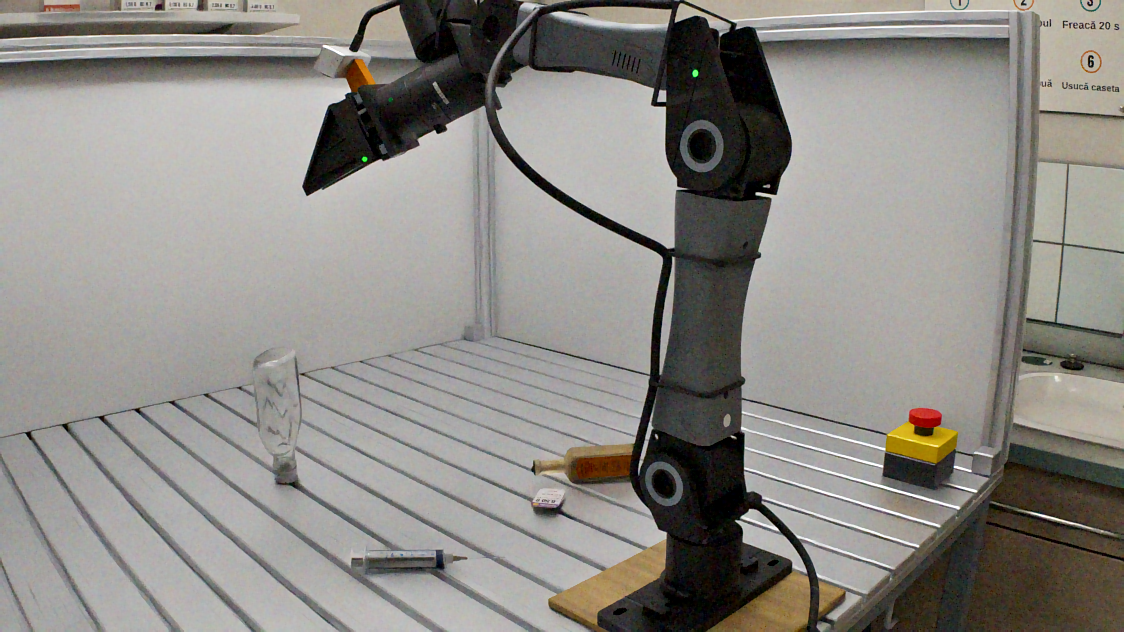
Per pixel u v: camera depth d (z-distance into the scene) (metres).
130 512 0.875
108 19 1.373
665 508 0.677
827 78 1.106
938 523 0.851
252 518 0.878
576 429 1.164
